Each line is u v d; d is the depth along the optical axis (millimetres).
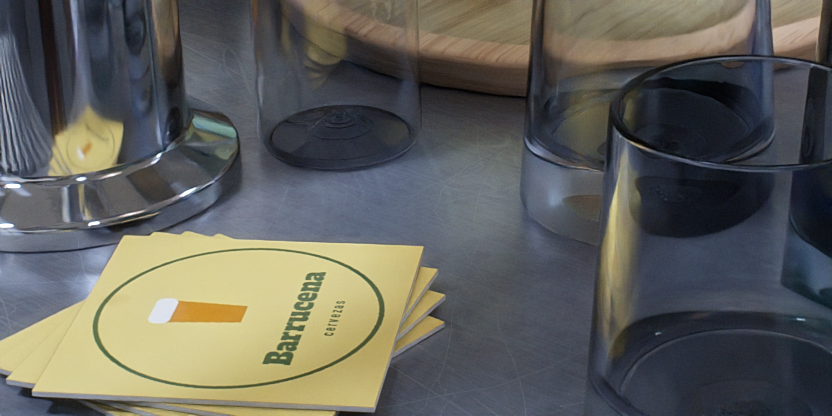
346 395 588
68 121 693
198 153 725
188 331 624
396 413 594
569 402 596
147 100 706
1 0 677
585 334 631
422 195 720
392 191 723
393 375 613
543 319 640
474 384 607
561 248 681
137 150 708
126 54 695
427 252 682
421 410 595
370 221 703
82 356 613
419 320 636
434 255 680
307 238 694
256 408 587
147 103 707
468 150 752
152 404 593
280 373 600
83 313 636
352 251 667
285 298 640
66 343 620
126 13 691
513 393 602
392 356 621
